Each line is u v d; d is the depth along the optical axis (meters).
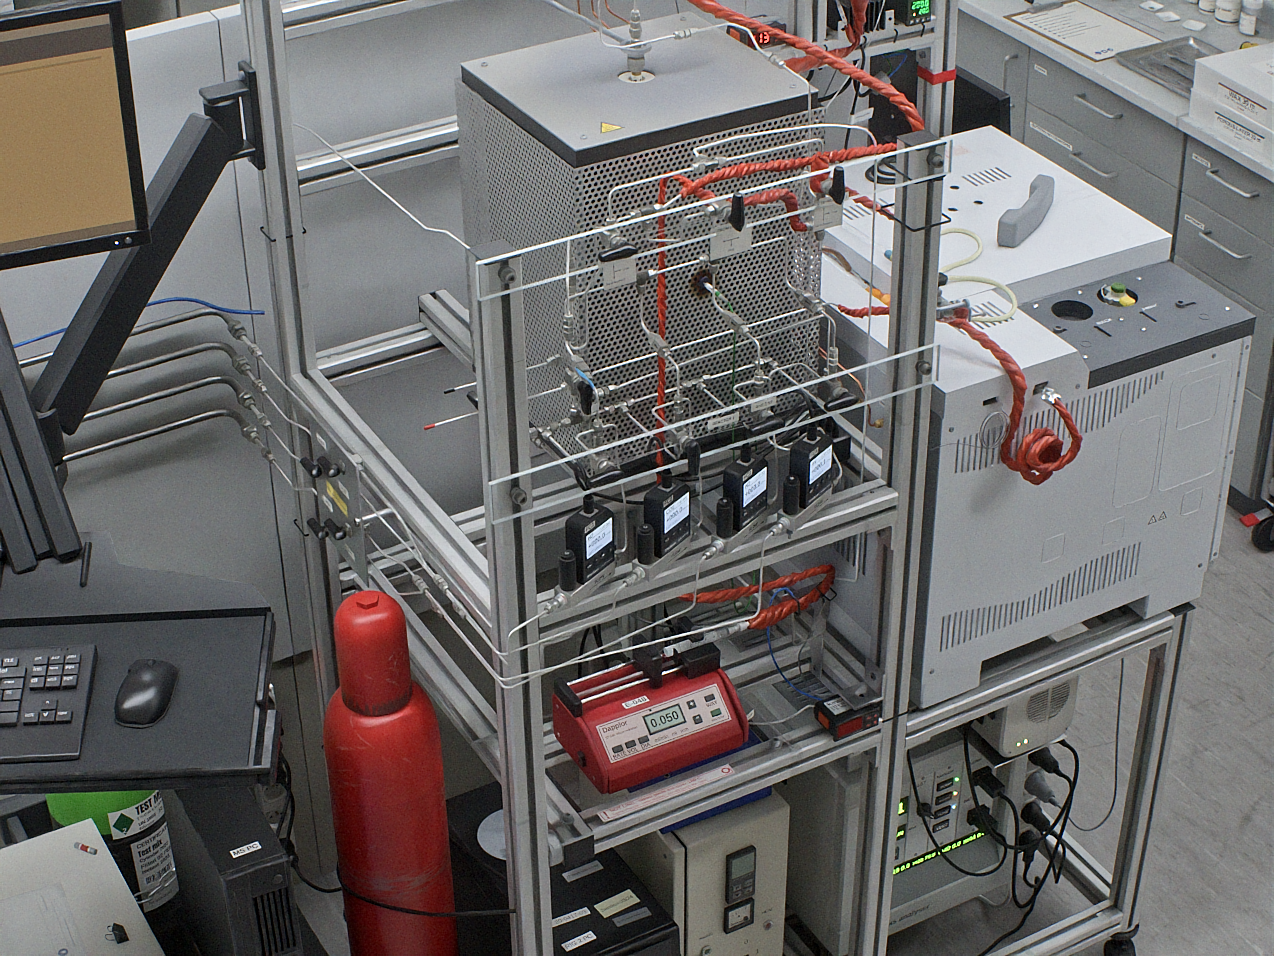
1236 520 4.880
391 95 3.297
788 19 3.347
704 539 2.839
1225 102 4.413
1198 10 5.021
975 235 3.200
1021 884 3.977
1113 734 4.303
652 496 2.714
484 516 2.917
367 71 3.256
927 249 2.715
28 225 2.747
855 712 3.094
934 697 3.175
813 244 2.848
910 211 2.673
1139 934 3.855
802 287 2.877
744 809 3.341
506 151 2.780
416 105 3.326
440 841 3.088
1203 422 3.146
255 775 2.558
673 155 2.673
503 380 2.509
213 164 2.963
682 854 3.283
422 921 3.133
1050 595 3.183
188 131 2.935
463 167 2.921
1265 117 4.313
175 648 2.749
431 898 3.120
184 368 3.377
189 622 2.792
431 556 2.882
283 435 3.527
